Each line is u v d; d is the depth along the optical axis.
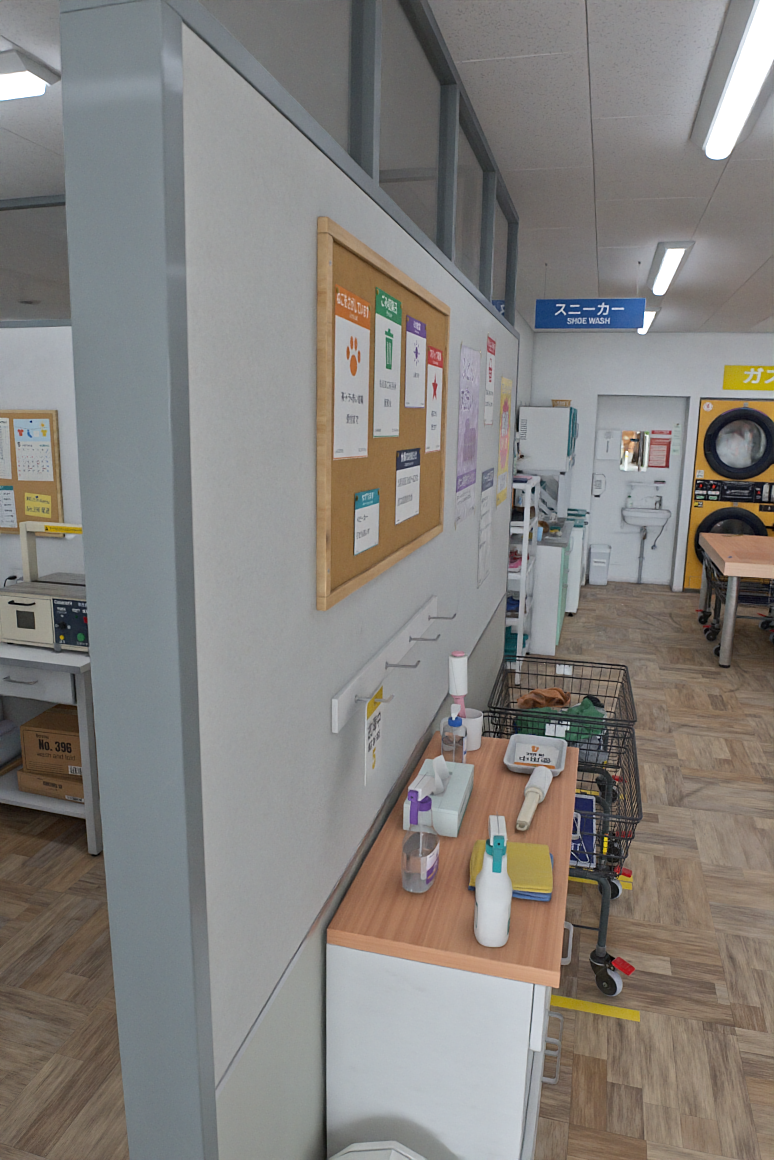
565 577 6.250
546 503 8.034
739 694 4.994
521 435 6.715
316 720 1.211
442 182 2.046
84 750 2.921
